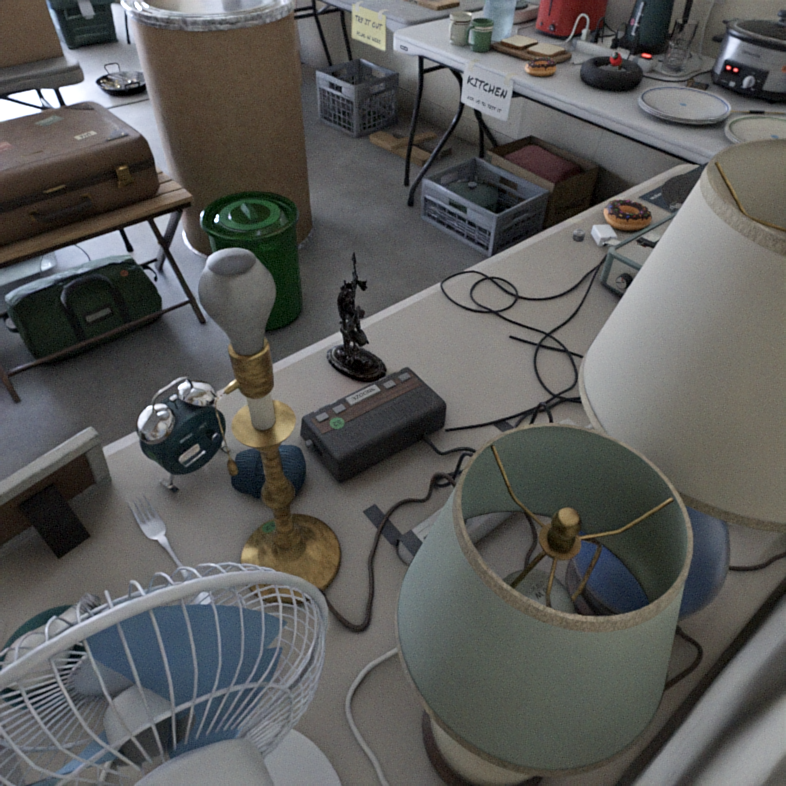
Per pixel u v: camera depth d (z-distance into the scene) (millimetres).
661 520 398
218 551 785
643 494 407
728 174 461
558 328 1114
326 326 2271
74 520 775
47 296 2017
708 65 2183
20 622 715
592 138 2839
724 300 382
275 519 702
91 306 2055
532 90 2024
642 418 451
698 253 396
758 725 559
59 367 2089
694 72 2127
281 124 2251
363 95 3330
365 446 837
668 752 1073
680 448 433
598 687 341
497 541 803
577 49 2269
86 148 1736
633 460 393
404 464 890
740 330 379
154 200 1906
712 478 427
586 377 522
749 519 430
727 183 425
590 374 514
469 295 1184
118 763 389
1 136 1779
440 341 1086
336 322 2289
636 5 2207
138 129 3485
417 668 416
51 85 2051
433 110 3558
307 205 2610
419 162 3208
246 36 1986
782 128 1745
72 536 778
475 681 367
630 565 487
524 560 784
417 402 893
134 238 2673
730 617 743
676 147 1734
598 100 1923
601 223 1387
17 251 1692
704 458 424
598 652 323
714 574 606
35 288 2037
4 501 694
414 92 3614
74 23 4352
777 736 464
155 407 768
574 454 429
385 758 623
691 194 425
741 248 367
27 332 1980
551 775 389
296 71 2250
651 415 444
